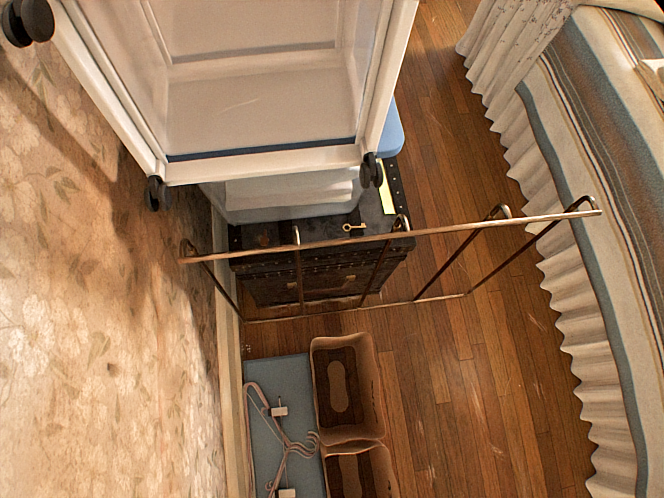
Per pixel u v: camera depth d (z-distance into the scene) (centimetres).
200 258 63.5
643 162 87.0
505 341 129.7
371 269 103.8
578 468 115.6
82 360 40.1
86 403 39.4
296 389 121.8
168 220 77.4
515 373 126.1
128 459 46.7
